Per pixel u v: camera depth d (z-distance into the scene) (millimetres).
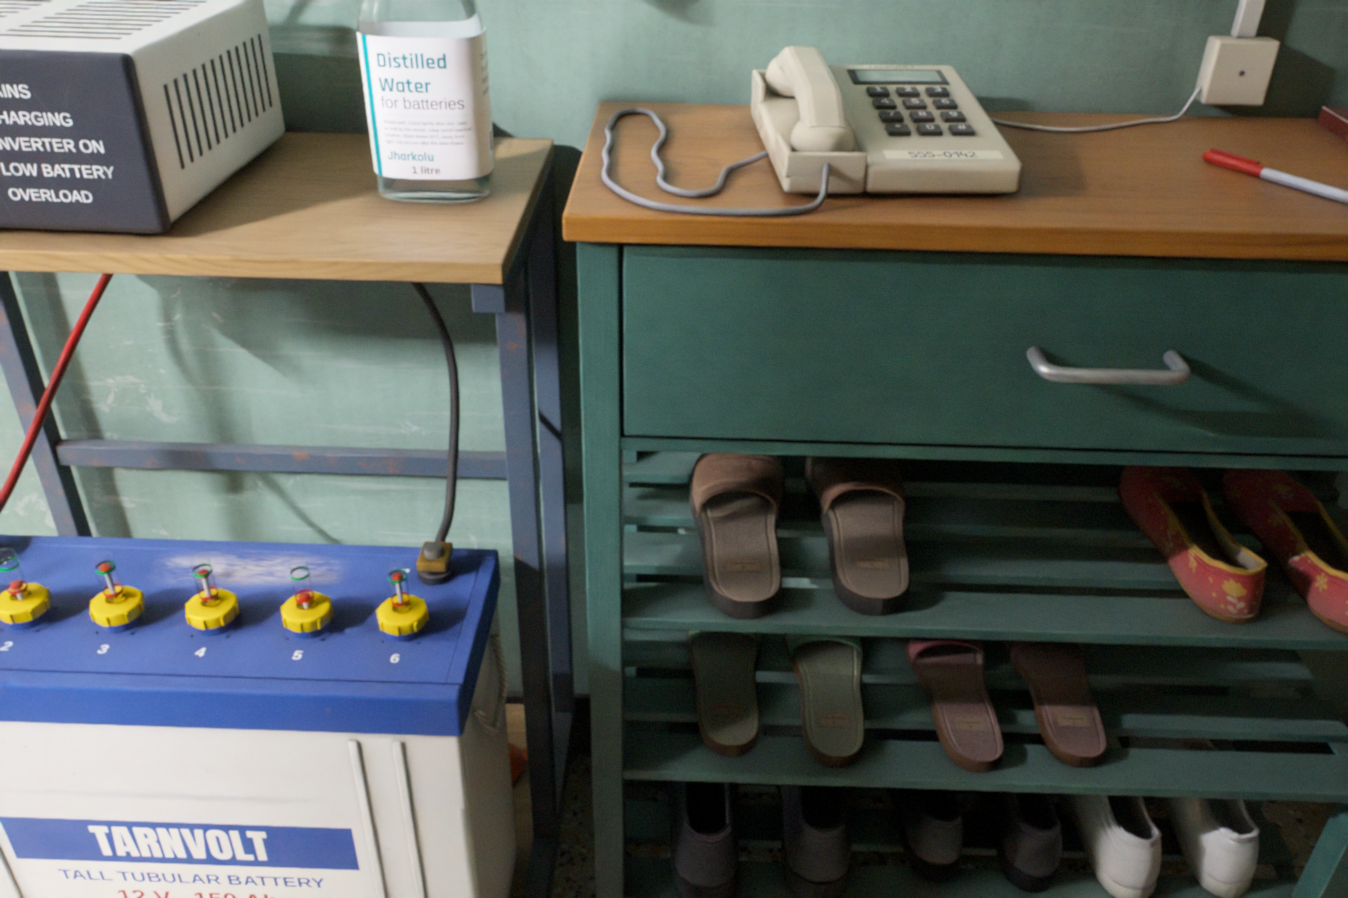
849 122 841
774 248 776
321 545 1005
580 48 1004
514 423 941
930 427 847
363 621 917
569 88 1023
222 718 859
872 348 814
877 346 813
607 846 1116
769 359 821
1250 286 780
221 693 846
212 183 856
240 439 1235
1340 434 841
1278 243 753
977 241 758
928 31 988
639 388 837
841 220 756
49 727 876
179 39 795
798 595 994
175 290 1141
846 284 788
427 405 1205
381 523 1290
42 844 950
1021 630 959
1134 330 800
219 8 873
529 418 938
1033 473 1175
